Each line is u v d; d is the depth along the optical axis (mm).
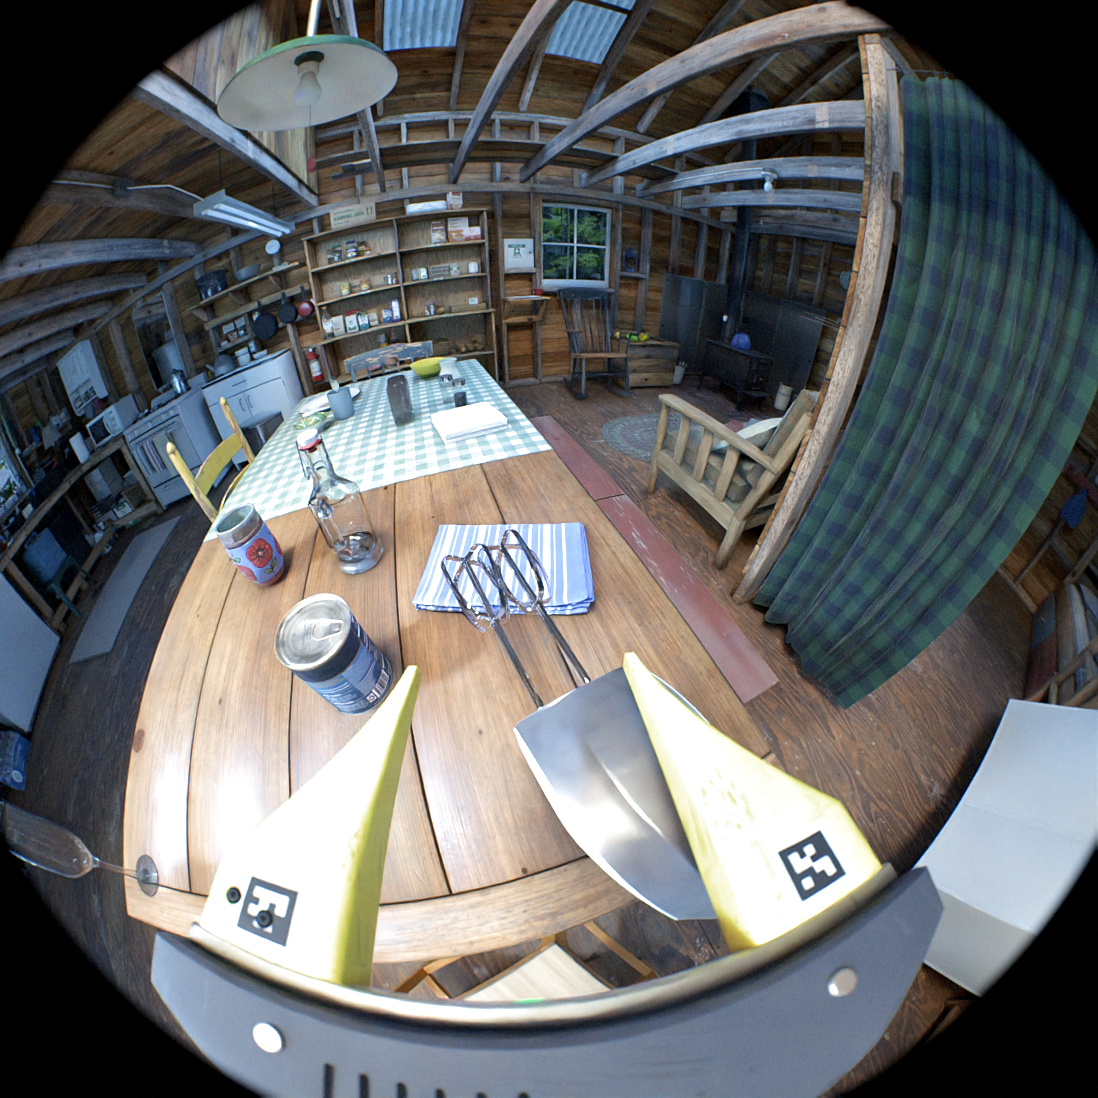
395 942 150
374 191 1693
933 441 464
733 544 1374
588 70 1011
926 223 241
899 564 629
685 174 1647
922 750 717
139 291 1018
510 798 267
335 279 2026
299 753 273
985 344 257
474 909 186
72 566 1090
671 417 2808
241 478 722
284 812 51
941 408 425
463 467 691
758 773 65
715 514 1431
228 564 480
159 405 1656
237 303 1794
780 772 64
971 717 718
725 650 699
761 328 3285
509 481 647
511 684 356
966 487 400
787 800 56
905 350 452
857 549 745
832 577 883
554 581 447
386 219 1689
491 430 809
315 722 303
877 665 727
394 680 352
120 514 1697
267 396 2108
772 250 2660
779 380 3354
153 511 1933
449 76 926
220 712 285
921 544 560
